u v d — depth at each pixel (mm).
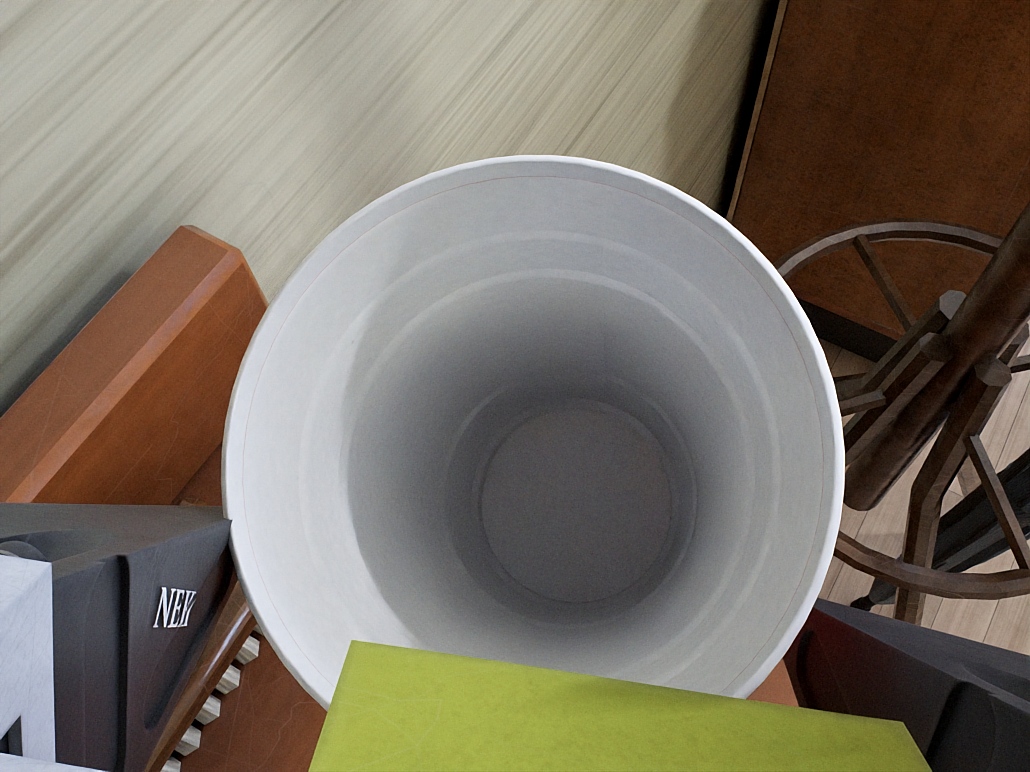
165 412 311
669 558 200
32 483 273
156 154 322
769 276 112
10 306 296
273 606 117
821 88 1013
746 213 1238
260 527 121
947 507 1234
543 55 563
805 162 1110
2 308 294
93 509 107
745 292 119
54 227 297
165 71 309
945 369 685
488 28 488
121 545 86
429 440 182
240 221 379
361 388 146
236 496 119
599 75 661
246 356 120
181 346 302
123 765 89
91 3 271
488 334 166
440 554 183
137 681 90
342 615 127
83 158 295
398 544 161
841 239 808
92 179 302
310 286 124
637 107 771
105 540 89
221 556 118
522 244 136
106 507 110
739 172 1184
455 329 157
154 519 107
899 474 847
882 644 100
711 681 111
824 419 110
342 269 126
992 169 973
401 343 148
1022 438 1274
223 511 118
